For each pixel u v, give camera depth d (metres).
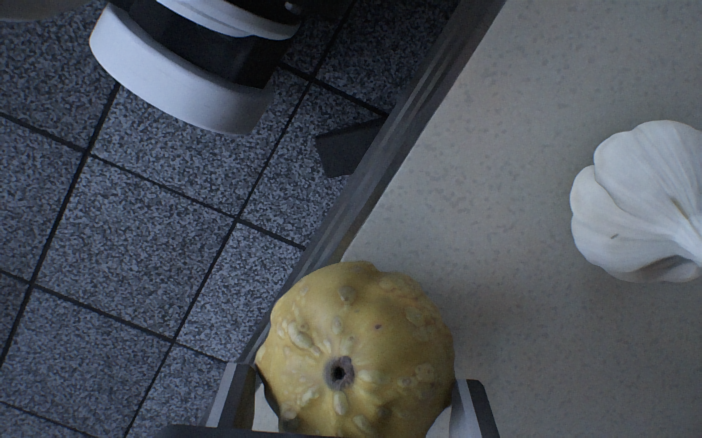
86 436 1.244
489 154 0.293
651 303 0.327
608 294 0.323
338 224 0.314
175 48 0.803
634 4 0.276
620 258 0.274
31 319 1.152
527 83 0.284
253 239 1.134
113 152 1.063
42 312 1.149
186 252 1.132
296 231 1.135
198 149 1.073
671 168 0.263
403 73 1.059
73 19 0.988
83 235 1.107
